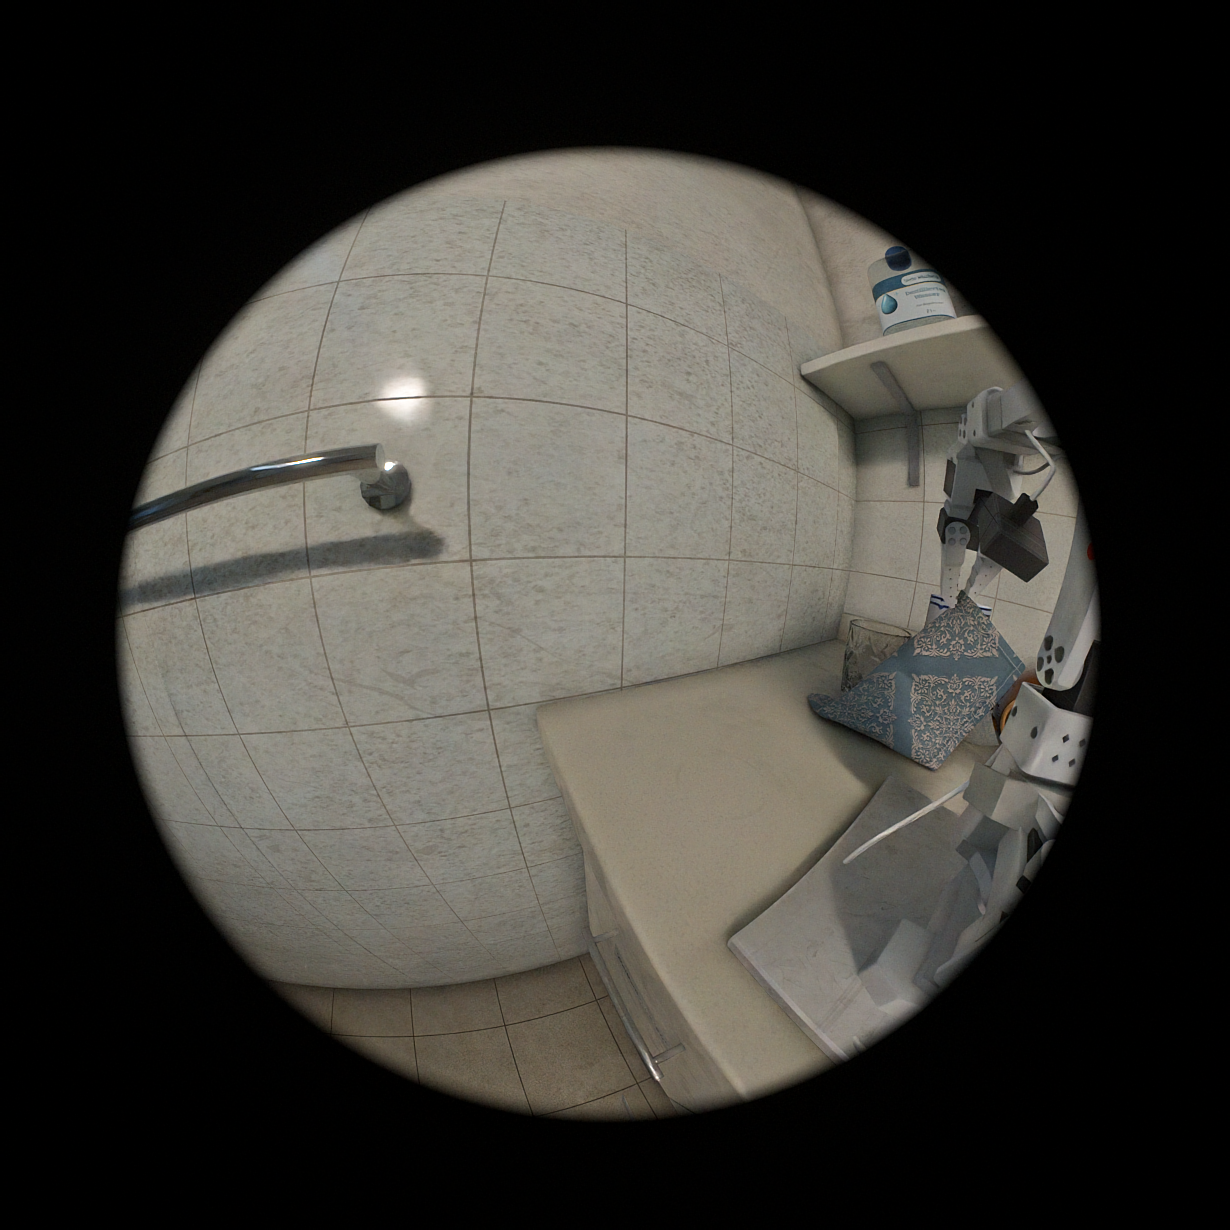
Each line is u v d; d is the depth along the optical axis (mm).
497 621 260
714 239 203
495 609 256
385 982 329
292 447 141
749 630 400
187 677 127
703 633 364
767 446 328
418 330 151
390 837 265
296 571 172
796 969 59
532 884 381
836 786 166
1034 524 64
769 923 82
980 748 154
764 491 345
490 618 256
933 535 327
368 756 237
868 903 76
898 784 141
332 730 215
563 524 259
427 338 158
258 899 181
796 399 329
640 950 90
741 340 267
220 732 153
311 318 100
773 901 99
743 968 70
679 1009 59
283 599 171
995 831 50
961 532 130
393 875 278
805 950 66
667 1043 151
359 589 202
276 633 174
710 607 357
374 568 203
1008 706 135
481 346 179
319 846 225
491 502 229
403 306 135
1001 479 88
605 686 326
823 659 416
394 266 111
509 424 214
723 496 321
